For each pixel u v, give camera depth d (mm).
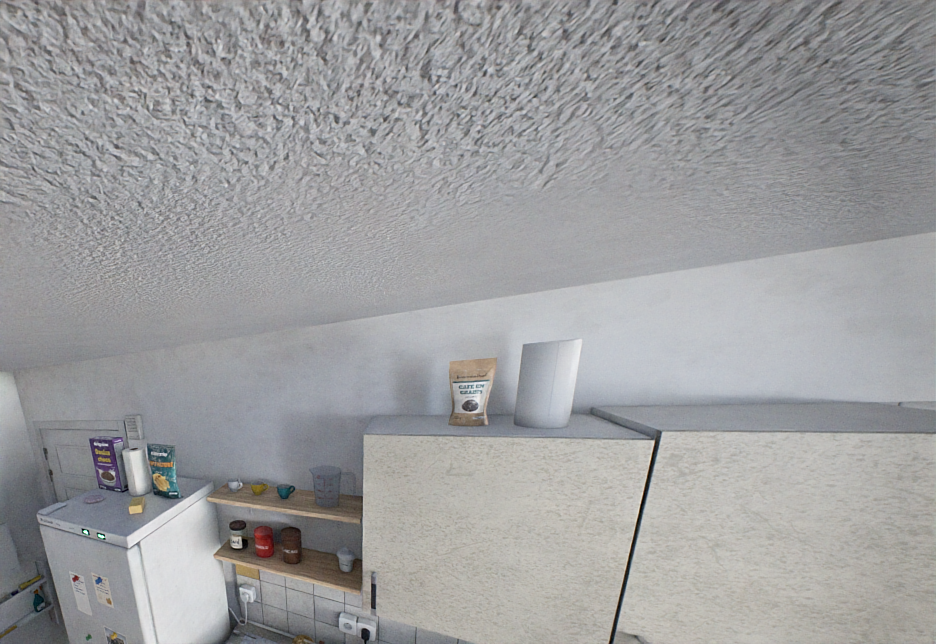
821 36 155
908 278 681
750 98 194
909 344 699
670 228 446
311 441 1428
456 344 1087
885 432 565
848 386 748
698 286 815
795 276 745
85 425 2185
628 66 161
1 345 951
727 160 268
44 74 135
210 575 1692
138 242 315
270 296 634
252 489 1482
